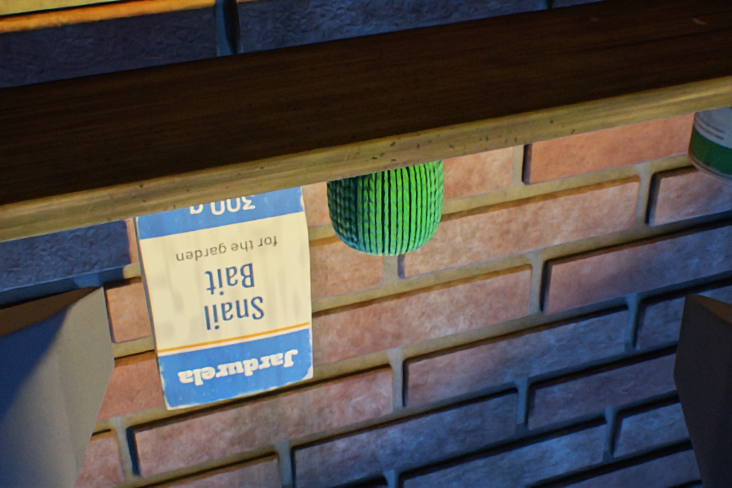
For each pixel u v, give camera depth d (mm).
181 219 594
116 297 784
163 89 648
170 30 692
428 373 937
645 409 1070
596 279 949
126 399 831
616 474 1104
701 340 97
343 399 912
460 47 701
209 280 620
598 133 867
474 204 866
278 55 696
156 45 694
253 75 665
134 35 686
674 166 924
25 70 672
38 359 89
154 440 861
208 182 552
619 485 1115
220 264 617
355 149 574
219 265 617
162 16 686
